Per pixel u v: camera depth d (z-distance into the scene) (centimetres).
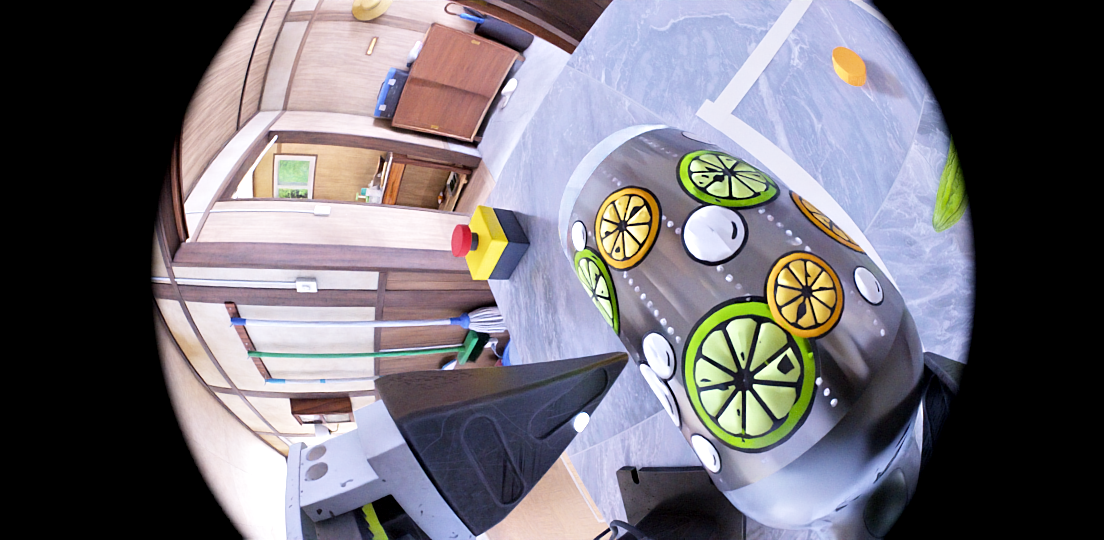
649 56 22.3
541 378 5.9
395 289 101.5
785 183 14.8
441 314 127.5
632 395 24.2
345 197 239.1
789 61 12.2
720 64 17.1
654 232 5.0
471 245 34.2
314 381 105.0
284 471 143.0
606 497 25.3
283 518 76.3
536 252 34.8
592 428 27.5
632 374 24.3
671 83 21.0
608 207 6.0
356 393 141.6
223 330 52.6
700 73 18.7
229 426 64.6
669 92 21.2
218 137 52.1
